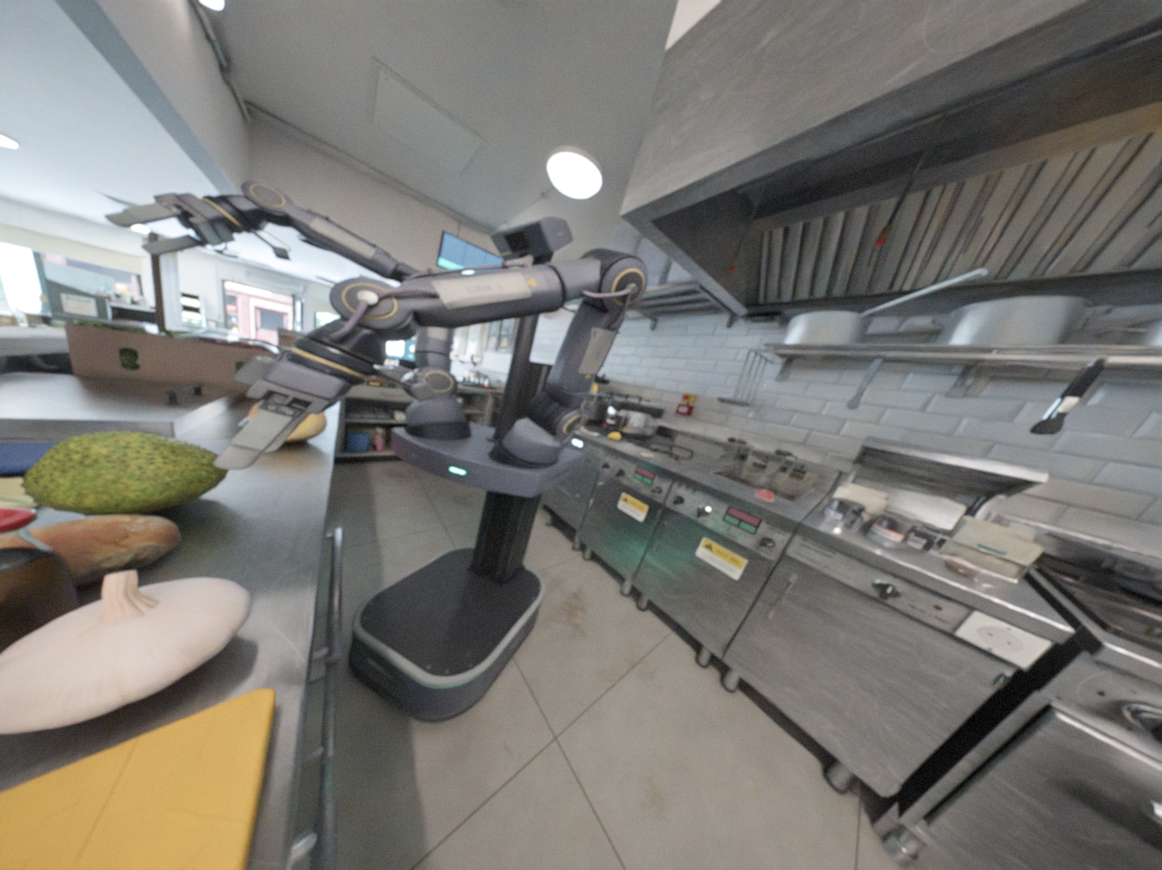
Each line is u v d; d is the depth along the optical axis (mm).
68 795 139
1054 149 671
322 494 472
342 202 1768
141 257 4490
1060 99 643
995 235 828
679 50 662
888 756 633
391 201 1901
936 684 586
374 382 2043
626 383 2184
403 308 278
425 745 685
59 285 2994
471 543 1484
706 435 1625
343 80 1171
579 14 827
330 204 1741
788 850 621
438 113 1239
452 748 688
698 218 973
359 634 735
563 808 623
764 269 1245
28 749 160
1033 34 321
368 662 734
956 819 550
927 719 593
